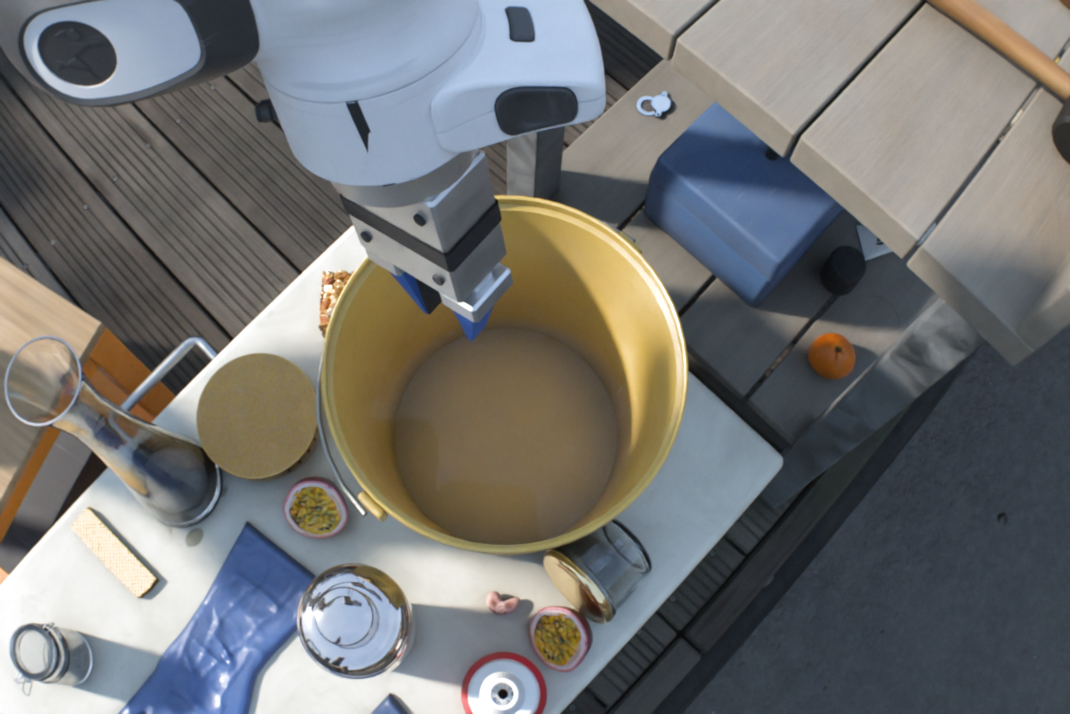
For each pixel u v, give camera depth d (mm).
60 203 1680
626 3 817
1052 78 766
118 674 951
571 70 398
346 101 372
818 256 1390
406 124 387
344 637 752
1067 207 768
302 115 385
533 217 849
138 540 993
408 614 802
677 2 812
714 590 1516
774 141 806
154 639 964
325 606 758
